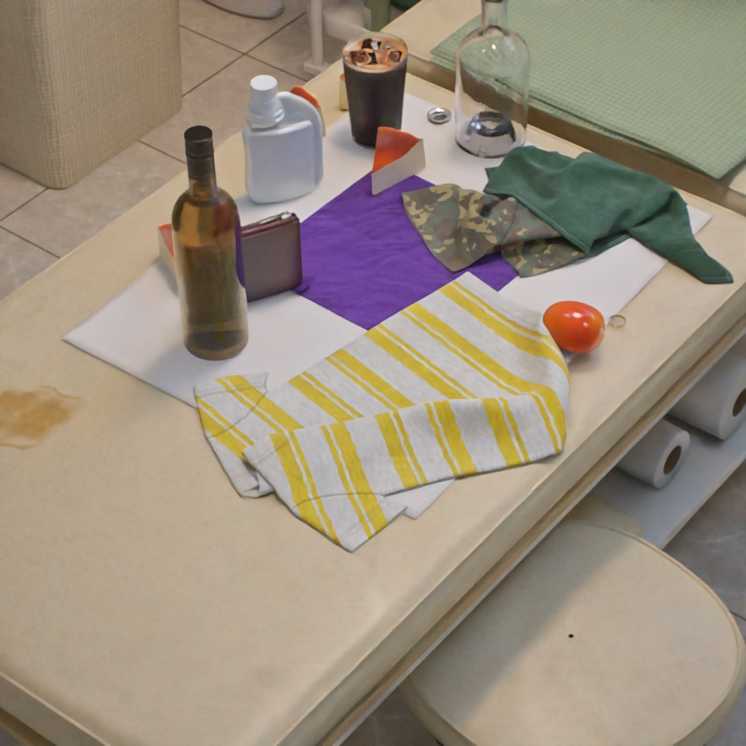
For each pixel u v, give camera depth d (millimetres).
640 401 2301
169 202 2540
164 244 2425
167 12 3704
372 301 2392
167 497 2167
